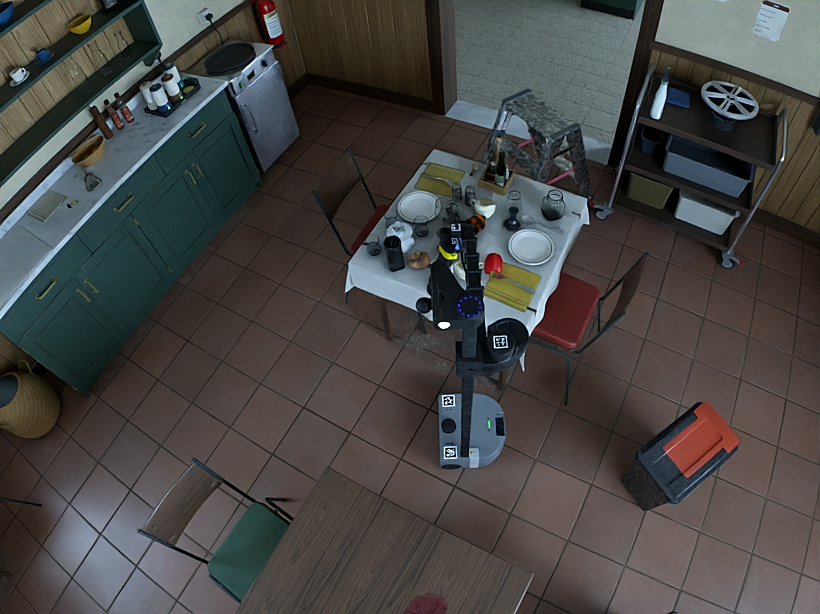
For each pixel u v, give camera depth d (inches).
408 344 113.56
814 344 102.28
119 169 101.05
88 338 107.56
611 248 121.94
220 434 106.26
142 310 120.14
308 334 117.29
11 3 72.92
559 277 88.82
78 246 96.66
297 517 67.27
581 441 98.19
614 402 101.58
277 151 145.74
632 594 81.78
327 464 100.96
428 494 96.00
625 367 105.35
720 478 90.43
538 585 84.89
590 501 91.78
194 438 106.20
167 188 113.31
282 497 98.05
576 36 175.03
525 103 108.41
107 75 98.58
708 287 113.39
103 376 116.60
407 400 106.66
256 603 61.40
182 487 69.79
